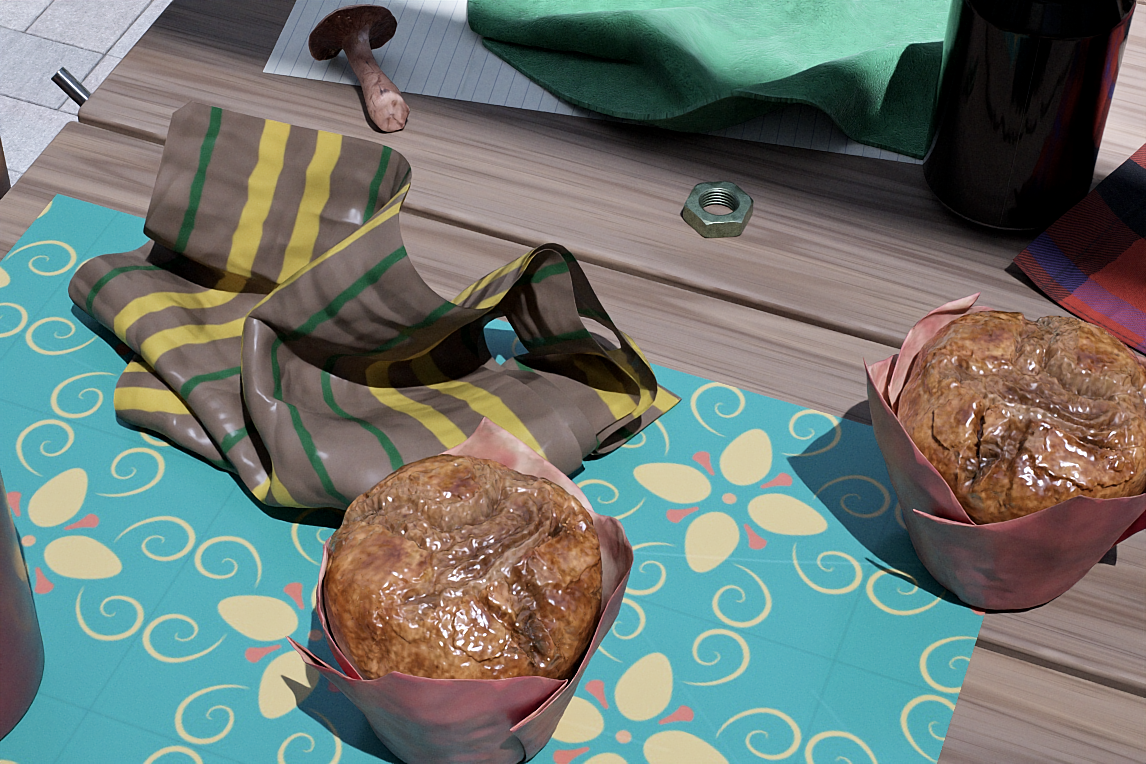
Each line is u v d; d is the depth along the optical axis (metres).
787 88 0.874
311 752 0.689
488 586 0.629
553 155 0.893
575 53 0.935
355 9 0.901
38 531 0.749
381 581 0.630
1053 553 0.686
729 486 0.769
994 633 0.728
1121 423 0.683
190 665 0.711
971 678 0.715
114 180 0.877
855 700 0.707
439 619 0.625
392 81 0.923
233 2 0.960
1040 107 0.811
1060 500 0.674
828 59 0.935
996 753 0.695
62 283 0.833
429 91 0.919
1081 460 0.674
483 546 0.642
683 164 0.890
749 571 0.743
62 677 0.707
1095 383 0.690
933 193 0.869
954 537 0.694
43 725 0.694
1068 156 0.832
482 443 0.675
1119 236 0.859
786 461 0.778
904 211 0.873
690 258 0.852
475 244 0.855
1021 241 0.862
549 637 0.630
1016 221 0.852
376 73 0.898
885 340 0.827
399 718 0.630
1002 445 0.679
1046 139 0.822
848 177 0.887
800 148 0.899
